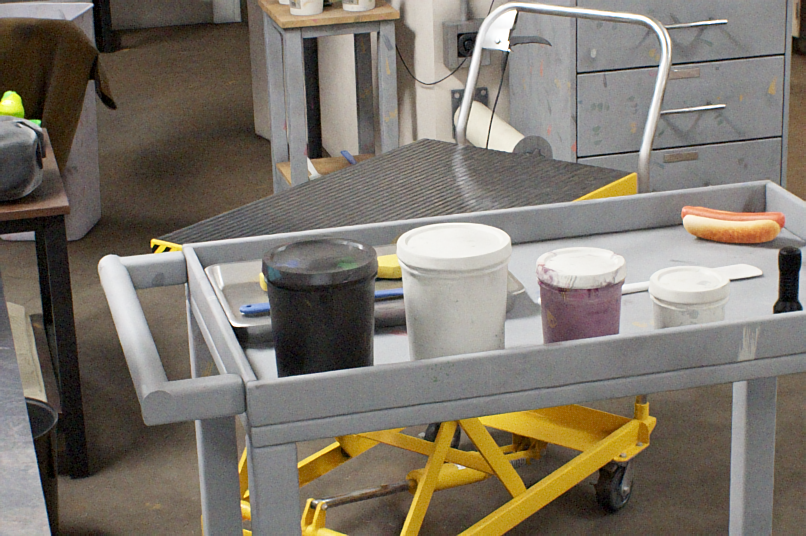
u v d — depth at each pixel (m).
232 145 5.834
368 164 3.217
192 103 6.388
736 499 2.454
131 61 7.072
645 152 3.182
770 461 2.424
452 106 4.379
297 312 1.797
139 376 1.791
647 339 1.845
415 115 4.573
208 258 2.174
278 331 1.824
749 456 2.413
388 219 2.910
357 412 1.789
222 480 2.230
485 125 4.186
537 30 4.128
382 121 4.500
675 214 2.313
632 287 2.088
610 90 3.978
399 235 2.227
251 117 6.171
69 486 3.493
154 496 3.440
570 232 2.284
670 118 4.035
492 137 4.114
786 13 4.032
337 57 5.416
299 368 1.821
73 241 4.942
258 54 5.802
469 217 2.243
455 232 1.890
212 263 2.177
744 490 2.429
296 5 4.395
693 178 4.094
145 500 3.425
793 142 5.644
